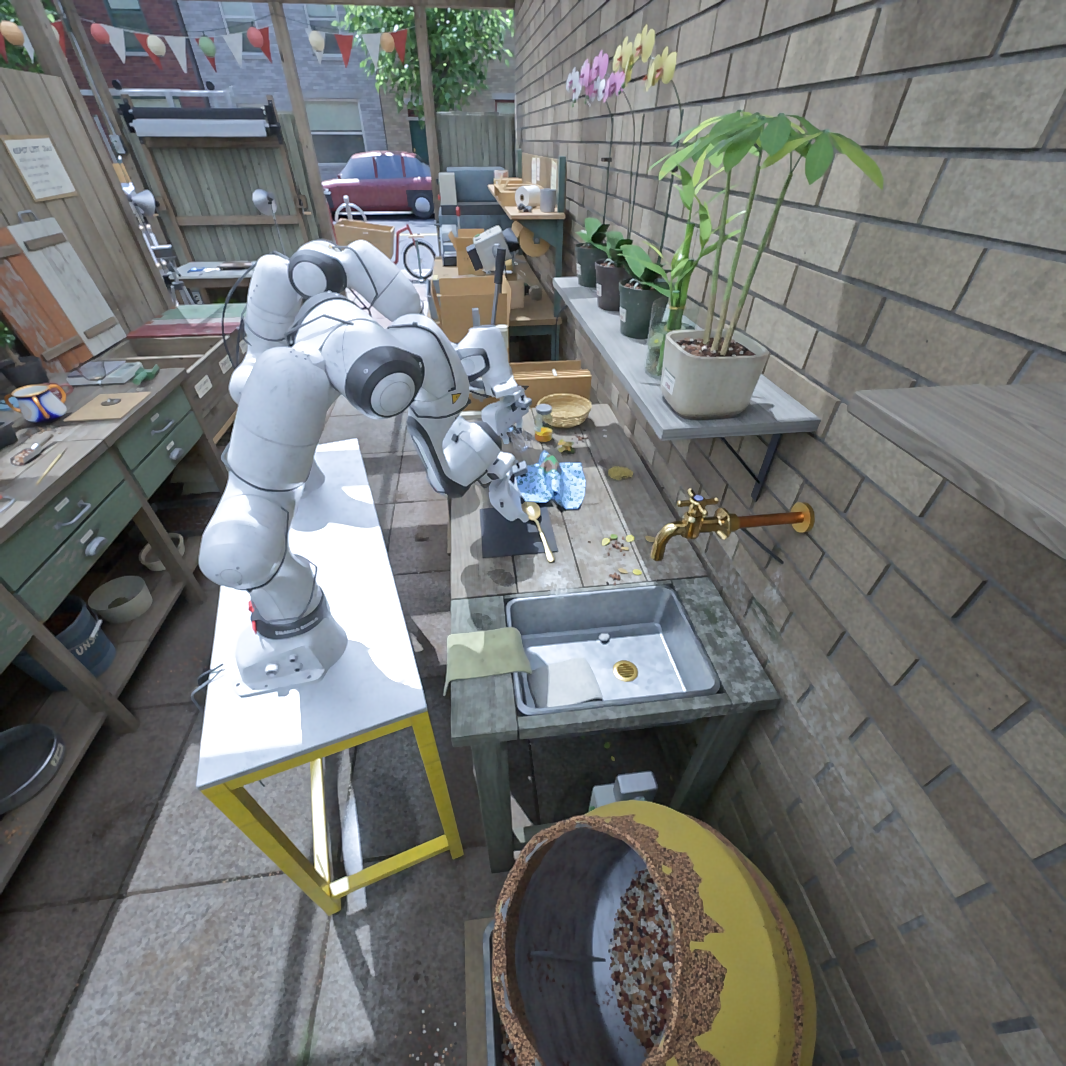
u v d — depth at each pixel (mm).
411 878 1386
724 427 760
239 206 4306
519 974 604
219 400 2533
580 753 1669
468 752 1671
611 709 878
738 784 1164
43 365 2104
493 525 1290
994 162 505
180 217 4260
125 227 2814
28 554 1364
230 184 4197
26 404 1660
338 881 1266
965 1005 612
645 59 849
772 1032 474
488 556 1194
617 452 1598
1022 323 489
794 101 788
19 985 1210
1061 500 277
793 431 782
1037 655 499
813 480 815
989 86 501
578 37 2022
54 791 1427
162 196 4139
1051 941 507
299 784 1588
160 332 2682
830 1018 879
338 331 644
